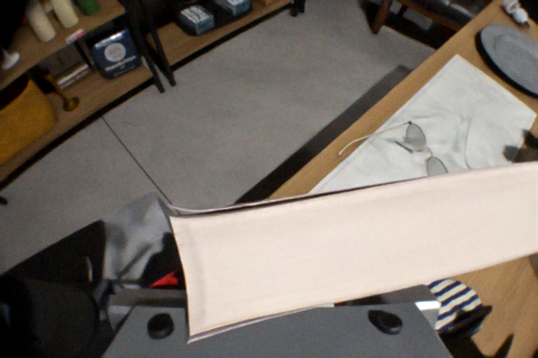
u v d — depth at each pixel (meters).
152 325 0.060
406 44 1.793
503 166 0.068
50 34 0.891
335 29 1.799
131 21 1.065
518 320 0.375
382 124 0.514
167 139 1.345
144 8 1.066
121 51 1.205
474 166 0.488
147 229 0.468
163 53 1.296
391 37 1.812
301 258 0.059
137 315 0.065
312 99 1.517
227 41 1.677
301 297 0.058
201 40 1.440
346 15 1.881
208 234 0.057
